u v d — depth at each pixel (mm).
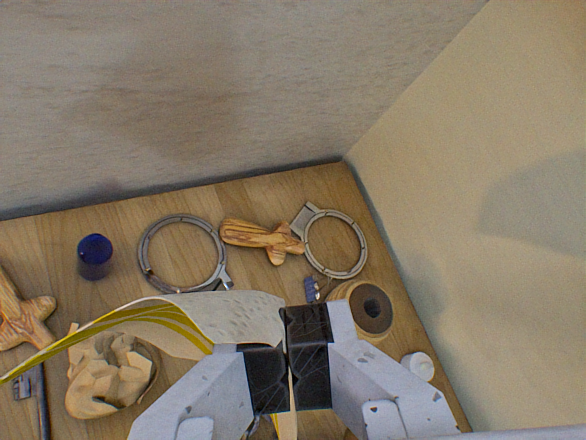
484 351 573
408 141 607
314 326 96
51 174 463
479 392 594
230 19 358
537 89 450
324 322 97
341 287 544
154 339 301
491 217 524
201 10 338
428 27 476
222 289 539
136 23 327
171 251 536
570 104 428
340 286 551
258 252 580
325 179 672
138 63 364
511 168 490
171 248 537
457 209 562
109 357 413
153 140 476
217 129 504
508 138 486
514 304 522
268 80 454
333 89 520
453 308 601
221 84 431
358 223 662
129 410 453
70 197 520
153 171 537
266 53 414
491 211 522
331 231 637
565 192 448
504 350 547
